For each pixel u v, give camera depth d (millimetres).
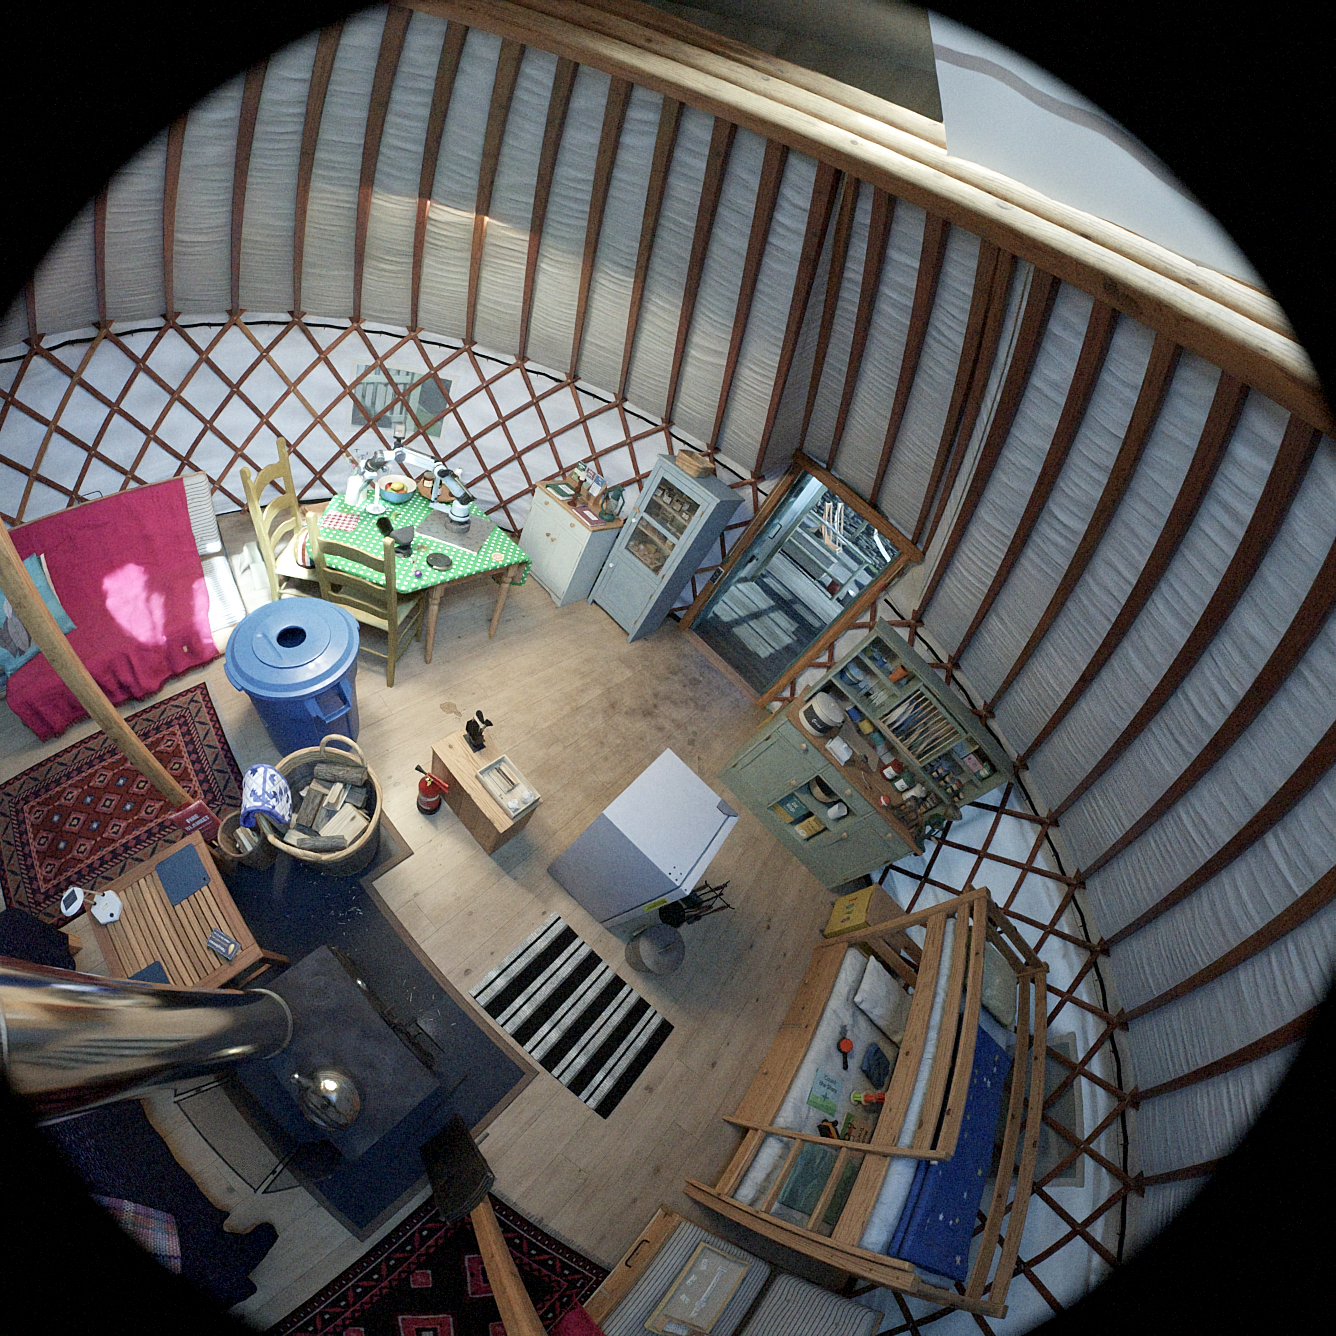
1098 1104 901
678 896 1488
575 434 3087
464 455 3109
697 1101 1613
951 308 651
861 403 1485
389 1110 809
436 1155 967
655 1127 1463
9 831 704
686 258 1010
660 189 695
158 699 1499
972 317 598
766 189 577
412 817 1935
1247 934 373
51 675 934
